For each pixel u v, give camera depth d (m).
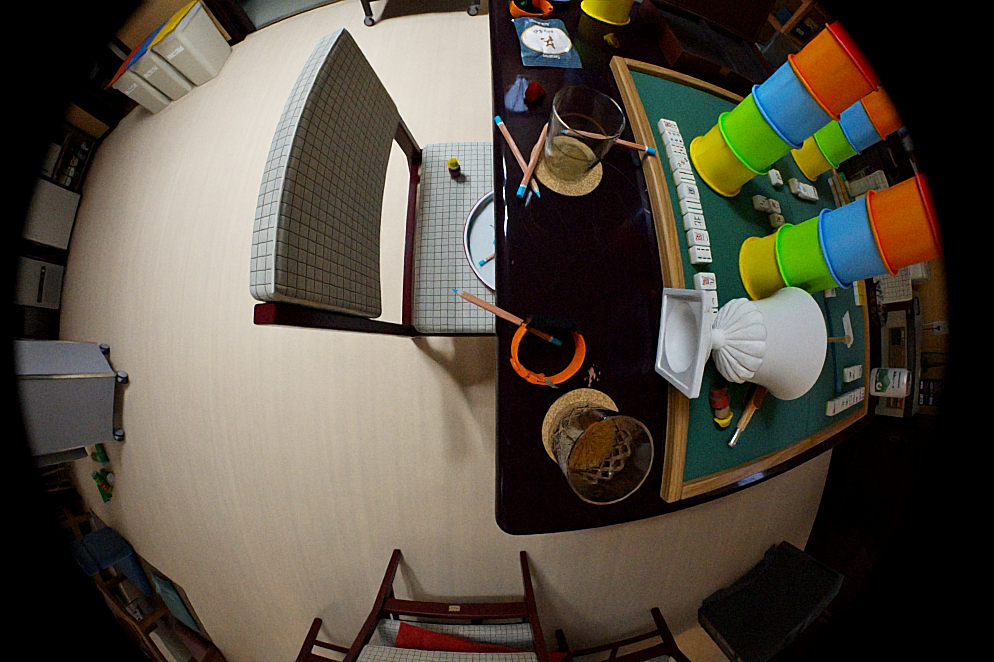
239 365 0.891
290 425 0.879
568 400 0.309
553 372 0.315
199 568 0.820
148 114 1.004
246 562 0.835
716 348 0.249
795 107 0.142
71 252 0.943
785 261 0.233
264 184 0.255
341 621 0.822
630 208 0.327
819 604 0.344
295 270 0.273
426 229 0.599
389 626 0.548
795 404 0.299
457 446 0.877
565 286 0.321
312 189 0.294
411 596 0.837
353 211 0.383
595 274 0.322
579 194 0.324
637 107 0.316
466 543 0.855
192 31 0.624
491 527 0.859
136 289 0.913
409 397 0.887
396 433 0.880
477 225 0.586
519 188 0.313
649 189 0.324
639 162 0.332
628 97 0.321
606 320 0.319
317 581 0.837
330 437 0.878
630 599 0.830
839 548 0.563
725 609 0.696
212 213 0.931
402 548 0.853
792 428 0.296
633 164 0.332
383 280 0.909
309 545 0.849
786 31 0.543
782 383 0.213
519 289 0.321
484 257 0.585
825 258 0.172
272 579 0.832
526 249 0.324
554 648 0.814
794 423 0.297
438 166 0.607
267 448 0.873
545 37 0.332
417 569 0.847
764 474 0.303
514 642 0.533
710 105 0.331
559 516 0.304
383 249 0.915
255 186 0.935
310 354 0.894
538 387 0.314
